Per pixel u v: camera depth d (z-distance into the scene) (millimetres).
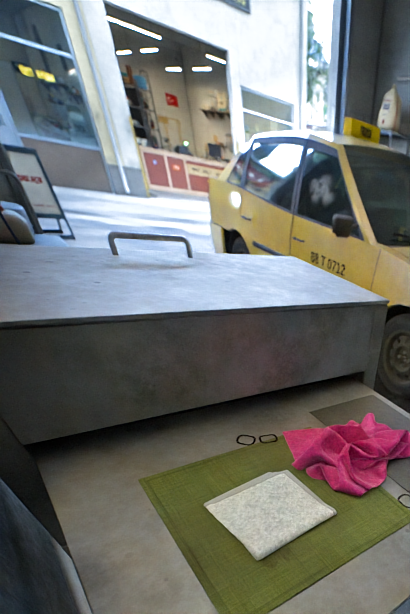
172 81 12753
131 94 10141
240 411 732
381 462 670
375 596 459
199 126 13461
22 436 496
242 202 3171
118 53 11097
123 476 541
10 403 464
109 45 6960
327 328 740
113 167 8004
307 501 553
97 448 577
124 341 507
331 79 4901
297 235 2785
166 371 573
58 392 492
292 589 443
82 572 416
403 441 718
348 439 692
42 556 813
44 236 2262
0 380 443
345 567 485
